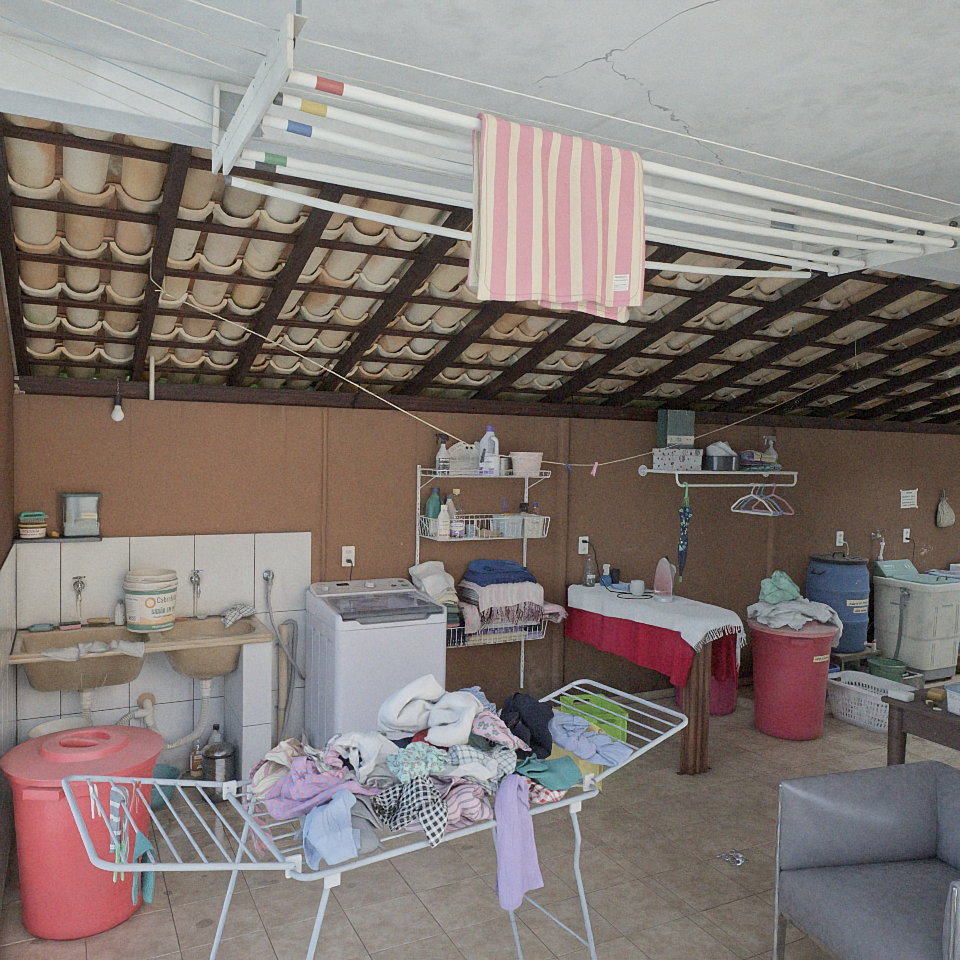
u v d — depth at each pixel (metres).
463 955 2.872
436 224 3.416
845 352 5.248
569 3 1.667
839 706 5.518
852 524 6.777
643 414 5.805
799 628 5.046
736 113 2.188
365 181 1.929
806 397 6.168
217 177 2.913
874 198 2.881
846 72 1.941
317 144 2.186
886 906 2.373
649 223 2.832
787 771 4.605
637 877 3.422
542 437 5.357
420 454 4.964
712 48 1.840
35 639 3.970
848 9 1.668
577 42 1.826
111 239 3.268
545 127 2.310
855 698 5.723
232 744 4.142
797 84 2.009
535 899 3.238
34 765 2.899
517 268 1.627
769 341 5.028
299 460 4.625
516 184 1.623
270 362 4.584
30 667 3.677
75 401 4.091
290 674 4.651
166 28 1.803
